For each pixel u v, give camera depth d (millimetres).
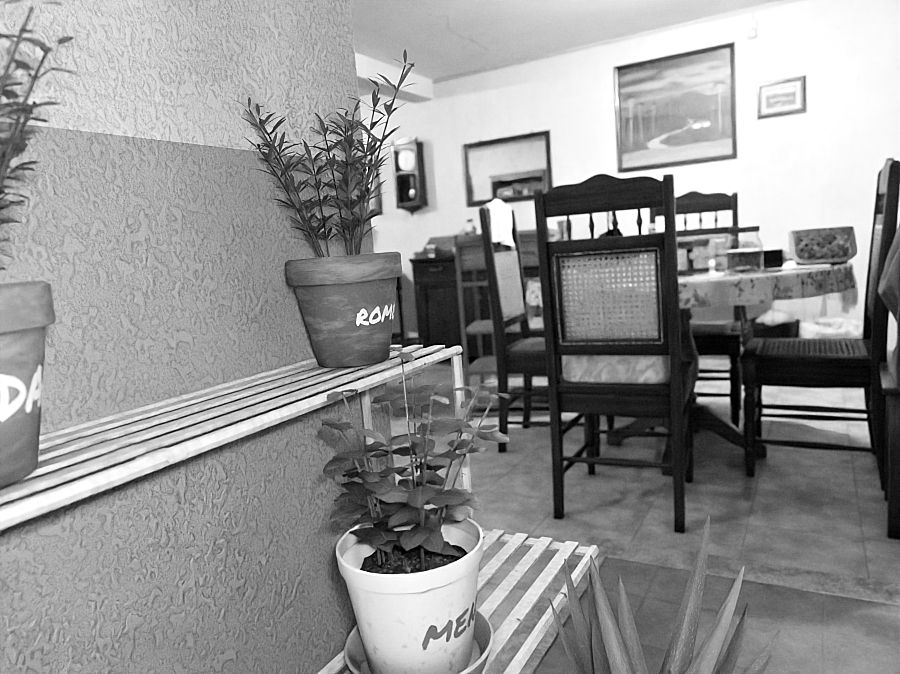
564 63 4754
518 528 2121
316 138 872
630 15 4094
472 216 5317
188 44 694
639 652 731
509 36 4318
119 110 626
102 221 611
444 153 5349
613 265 1989
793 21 4027
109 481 426
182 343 688
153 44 658
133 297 639
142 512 647
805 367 2241
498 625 1592
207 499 716
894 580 1649
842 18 3904
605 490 2377
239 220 756
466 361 3488
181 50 687
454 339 5091
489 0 3650
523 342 3044
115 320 622
